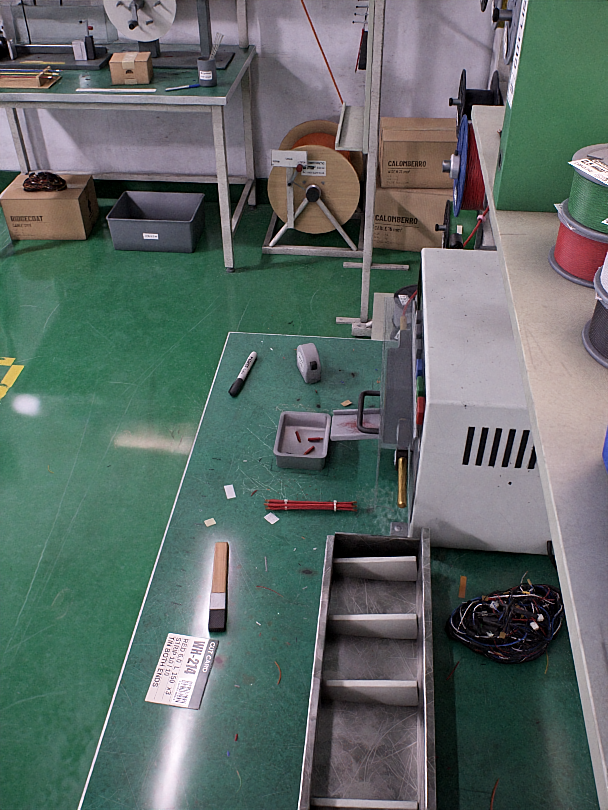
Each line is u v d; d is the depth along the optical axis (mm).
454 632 1047
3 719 1793
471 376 1014
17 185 3638
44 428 2602
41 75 2961
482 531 1127
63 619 2010
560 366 701
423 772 837
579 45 818
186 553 1175
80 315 3148
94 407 2688
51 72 3046
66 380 2809
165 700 985
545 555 1168
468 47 3367
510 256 861
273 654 1039
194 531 1210
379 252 3547
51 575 2121
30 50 3272
